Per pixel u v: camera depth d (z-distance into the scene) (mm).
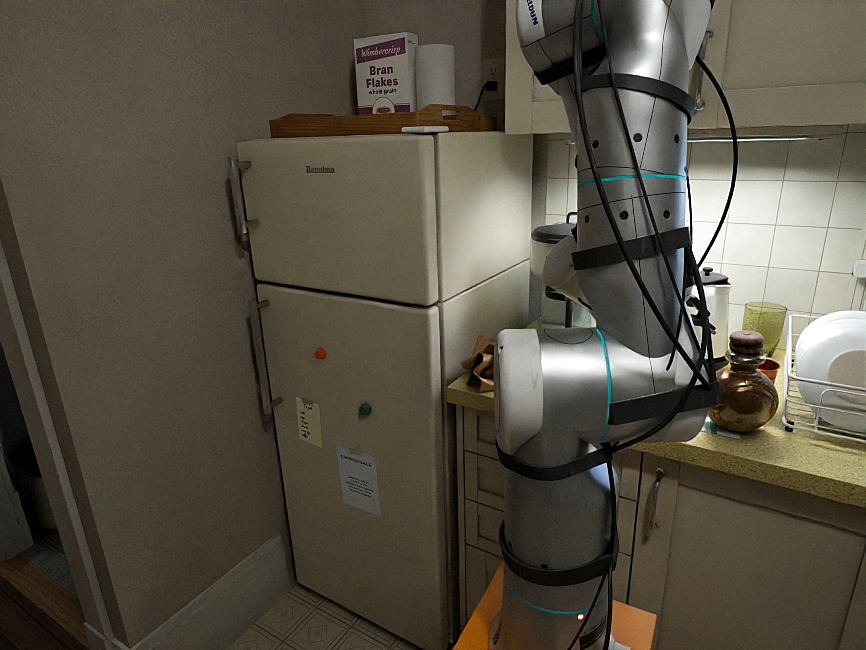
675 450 1044
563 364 523
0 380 2315
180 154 1342
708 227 1456
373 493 1523
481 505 1397
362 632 1723
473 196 1343
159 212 1317
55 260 1141
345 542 1657
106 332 1251
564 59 591
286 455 1688
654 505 1094
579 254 547
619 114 508
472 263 1390
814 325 1163
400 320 1292
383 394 1392
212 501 1577
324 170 1283
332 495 1624
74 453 1239
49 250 1129
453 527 1521
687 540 1136
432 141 1154
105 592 1396
